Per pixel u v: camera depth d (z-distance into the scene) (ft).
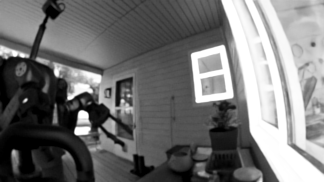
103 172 5.575
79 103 1.416
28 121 1.105
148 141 7.299
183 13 5.383
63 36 5.727
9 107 0.639
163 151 6.583
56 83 1.995
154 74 8.105
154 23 5.989
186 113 6.370
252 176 0.314
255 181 0.283
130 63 9.765
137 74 9.000
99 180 4.662
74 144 0.458
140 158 5.977
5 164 0.165
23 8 2.870
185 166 1.583
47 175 2.927
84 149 0.492
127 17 5.344
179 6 4.945
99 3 4.234
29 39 4.935
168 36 7.247
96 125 1.428
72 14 4.392
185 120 6.313
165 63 7.807
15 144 0.251
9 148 0.217
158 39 7.503
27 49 5.507
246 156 1.717
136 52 8.986
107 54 8.822
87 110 1.464
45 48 6.410
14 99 0.704
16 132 0.265
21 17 3.221
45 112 0.829
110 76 11.122
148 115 7.700
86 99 1.524
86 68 10.385
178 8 5.062
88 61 9.660
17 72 0.655
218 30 6.287
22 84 0.668
